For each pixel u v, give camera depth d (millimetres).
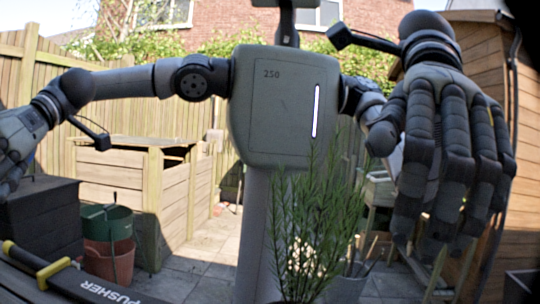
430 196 412
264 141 677
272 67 647
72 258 1386
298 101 661
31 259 425
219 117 4265
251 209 779
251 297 805
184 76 655
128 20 6005
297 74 650
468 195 111
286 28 663
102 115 2706
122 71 671
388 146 121
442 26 203
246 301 814
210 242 2855
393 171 519
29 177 1370
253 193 770
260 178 752
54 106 366
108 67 2653
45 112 357
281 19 665
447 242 110
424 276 1712
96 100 698
